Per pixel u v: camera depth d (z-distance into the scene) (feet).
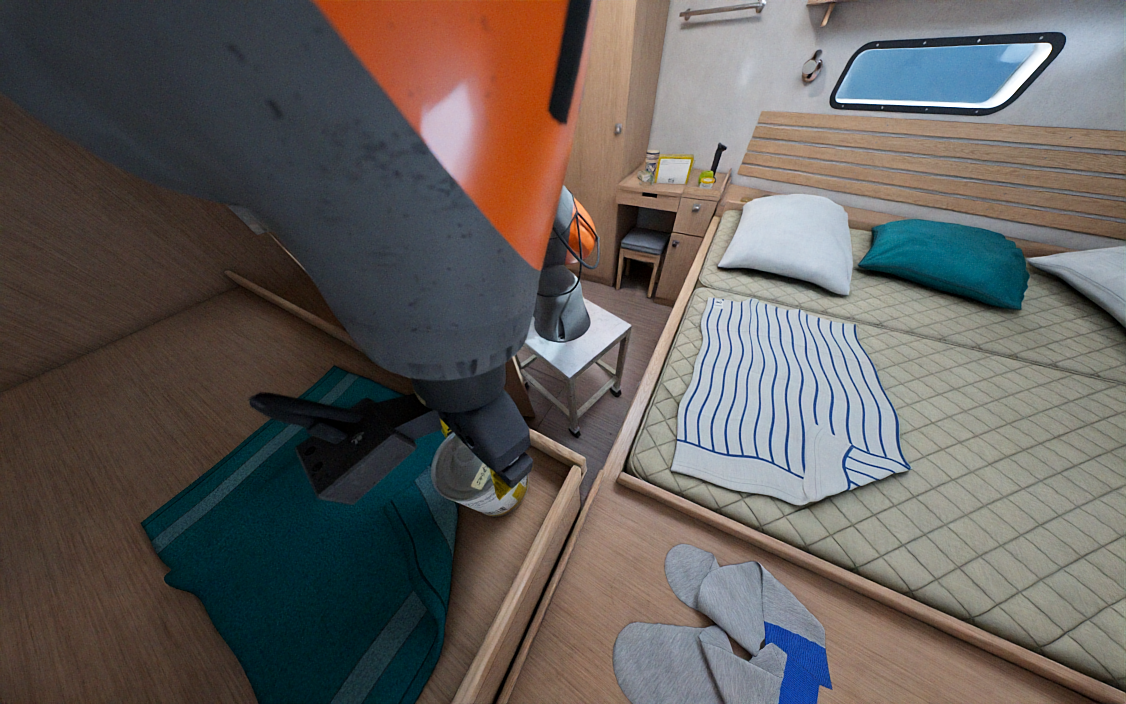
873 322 2.491
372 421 0.472
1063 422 1.769
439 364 0.404
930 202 3.639
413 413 0.513
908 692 1.099
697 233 4.817
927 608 1.179
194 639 0.819
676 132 5.180
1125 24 2.378
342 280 0.290
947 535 1.409
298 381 1.476
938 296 2.660
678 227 4.899
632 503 1.598
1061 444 1.678
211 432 1.290
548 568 1.165
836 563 1.375
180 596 0.888
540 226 0.339
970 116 3.106
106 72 0.170
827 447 1.703
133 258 1.735
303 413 0.397
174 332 1.807
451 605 0.844
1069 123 2.771
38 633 0.844
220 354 1.645
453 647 0.784
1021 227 3.303
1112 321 2.333
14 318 1.487
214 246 2.003
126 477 1.162
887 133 3.559
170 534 0.992
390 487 1.071
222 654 0.795
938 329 2.364
